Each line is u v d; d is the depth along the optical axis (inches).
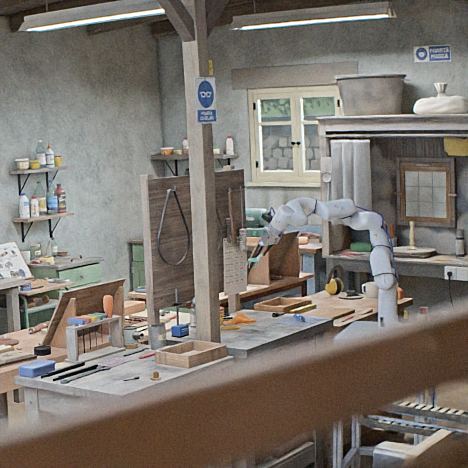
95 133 325.86
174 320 213.31
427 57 275.00
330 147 284.54
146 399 15.77
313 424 18.13
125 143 336.49
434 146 272.43
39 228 312.71
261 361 17.58
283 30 307.26
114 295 197.80
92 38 320.47
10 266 296.47
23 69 301.14
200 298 178.15
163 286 192.21
